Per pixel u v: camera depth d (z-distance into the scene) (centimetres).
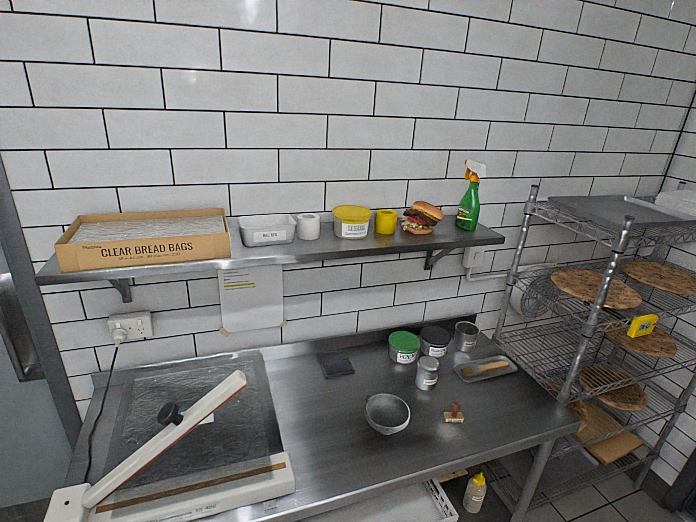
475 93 129.4
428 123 128.2
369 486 99.4
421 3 112.0
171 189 110.0
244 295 130.4
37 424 132.8
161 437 80.2
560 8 127.0
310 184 123.2
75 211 104.0
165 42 95.5
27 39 86.3
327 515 149.2
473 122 133.6
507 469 174.8
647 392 194.8
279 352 143.2
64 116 94.6
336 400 126.7
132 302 119.3
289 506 93.4
